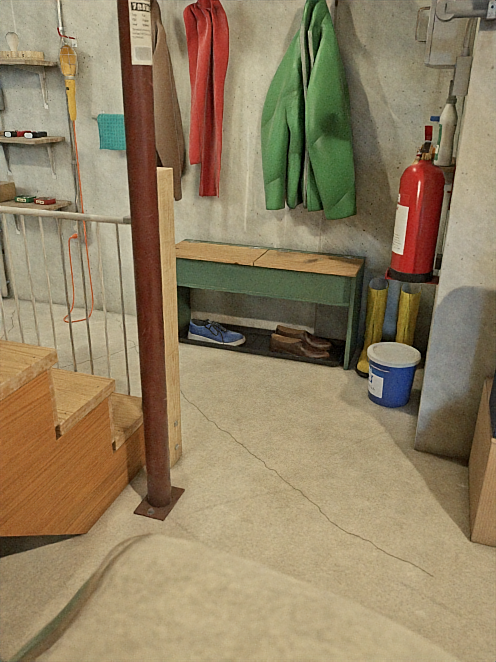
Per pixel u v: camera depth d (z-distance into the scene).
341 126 2.308
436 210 1.883
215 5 2.354
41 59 2.679
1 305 2.024
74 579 1.464
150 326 1.484
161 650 0.490
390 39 2.286
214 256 2.596
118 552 0.651
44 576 1.471
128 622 0.537
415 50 2.273
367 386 2.451
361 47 2.330
